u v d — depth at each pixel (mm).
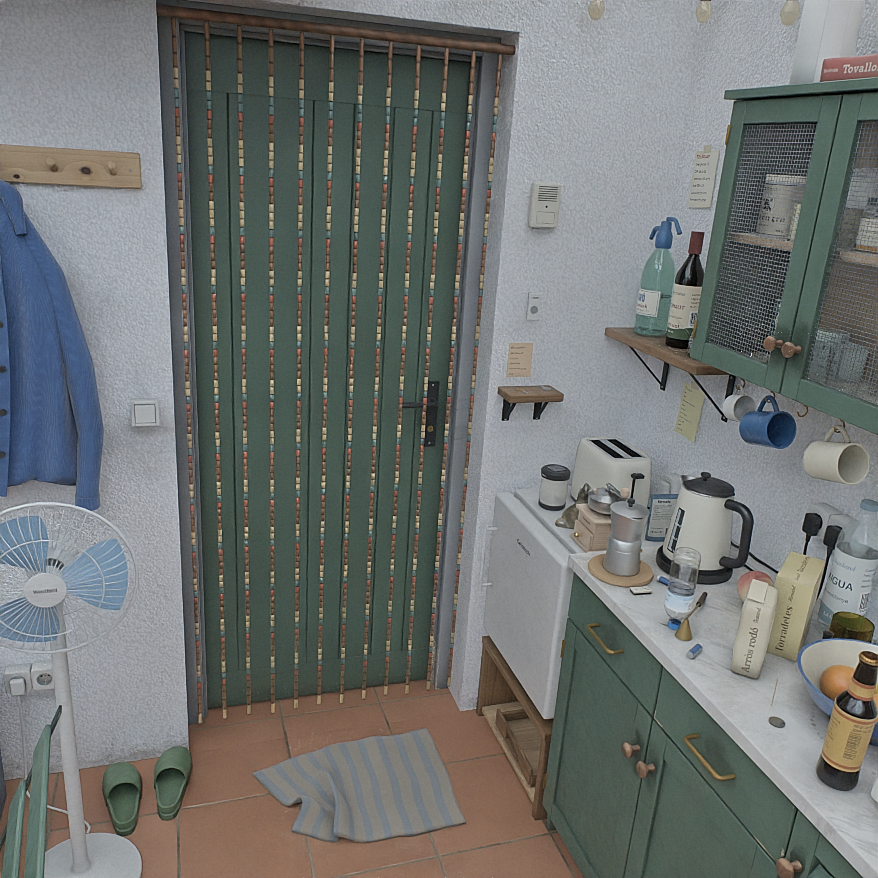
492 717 2662
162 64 1961
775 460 1987
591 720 1972
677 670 1578
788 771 1316
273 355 2178
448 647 2799
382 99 2191
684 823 1615
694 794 1565
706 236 2210
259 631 2621
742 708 1465
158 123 1886
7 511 1633
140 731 2403
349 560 2634
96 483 2030
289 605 2622
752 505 2075
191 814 2249
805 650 1506
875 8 1658
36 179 1830
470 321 2423
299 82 1977
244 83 2077
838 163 1448
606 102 2192
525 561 2269
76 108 1827
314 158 2191
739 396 1808
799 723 1435
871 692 1234
